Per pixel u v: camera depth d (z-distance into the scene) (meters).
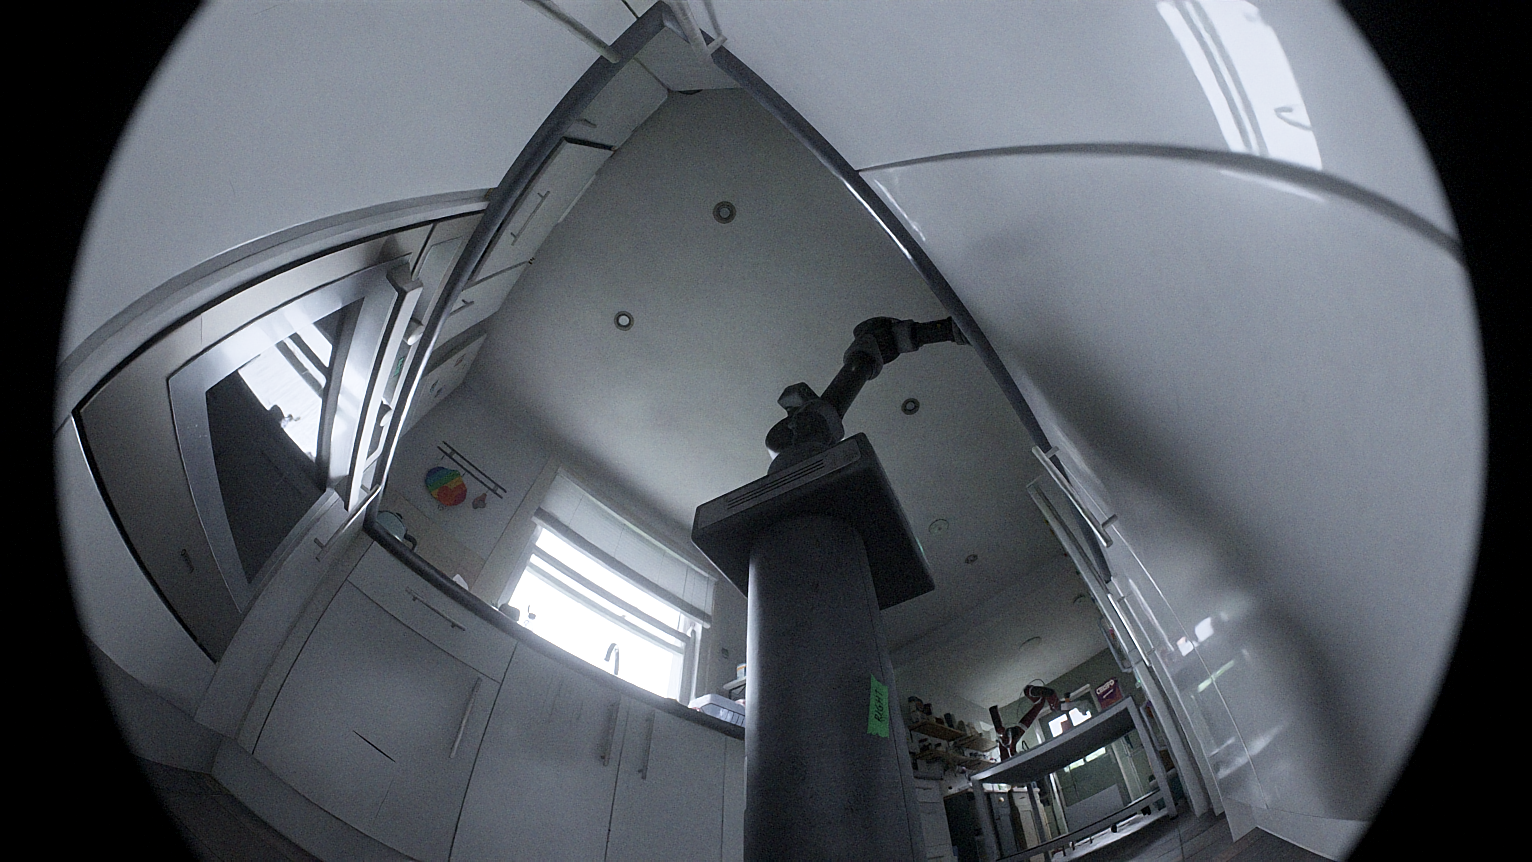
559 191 1.343
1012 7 0.075
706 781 1.135
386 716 0.600
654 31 0.394
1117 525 0.510
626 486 2.638
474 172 0.388
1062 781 3.556
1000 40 0.095
